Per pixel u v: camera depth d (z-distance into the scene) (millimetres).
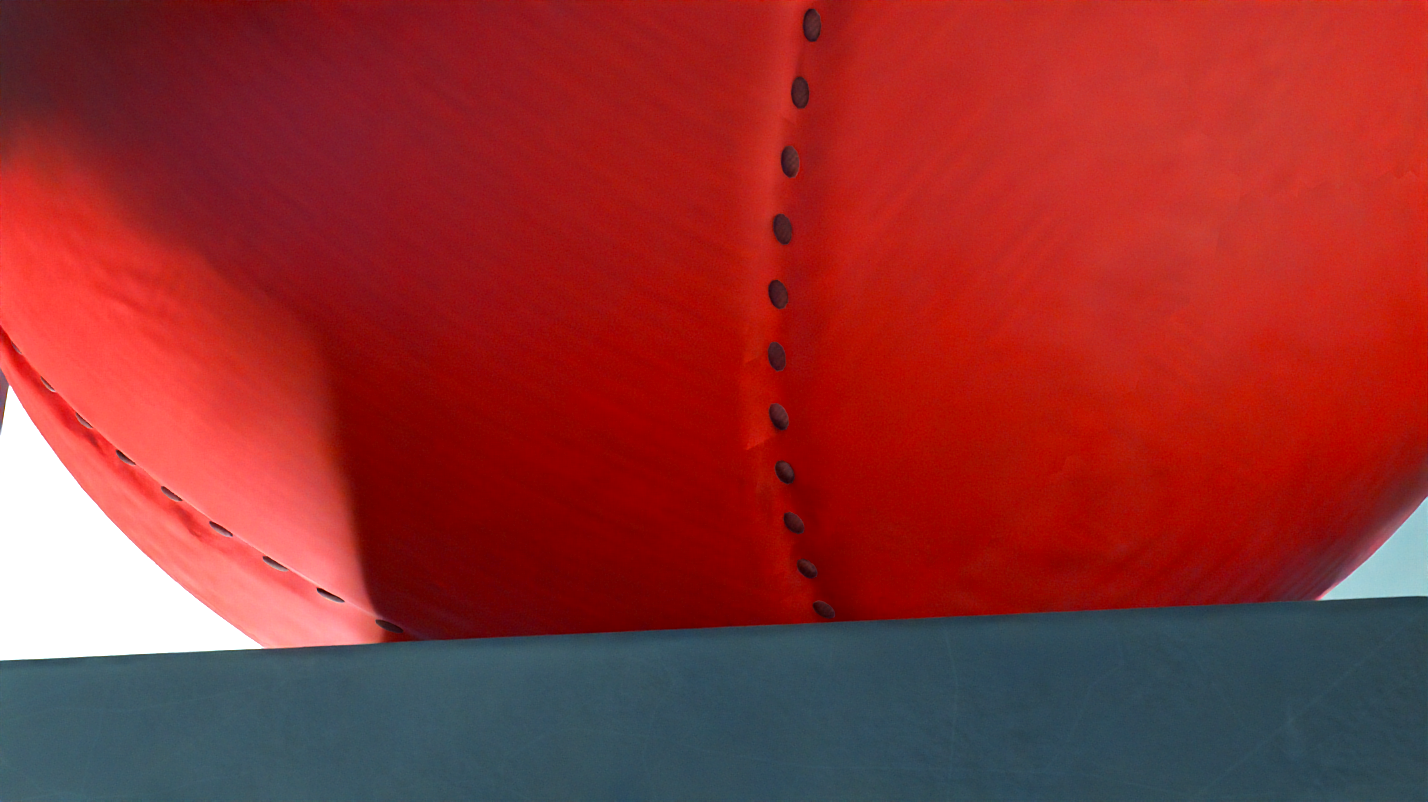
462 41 96
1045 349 99
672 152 96
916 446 100
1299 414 105
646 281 97
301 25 98
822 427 99
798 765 74
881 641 76
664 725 75
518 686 76
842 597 104
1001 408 100
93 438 113
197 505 110
